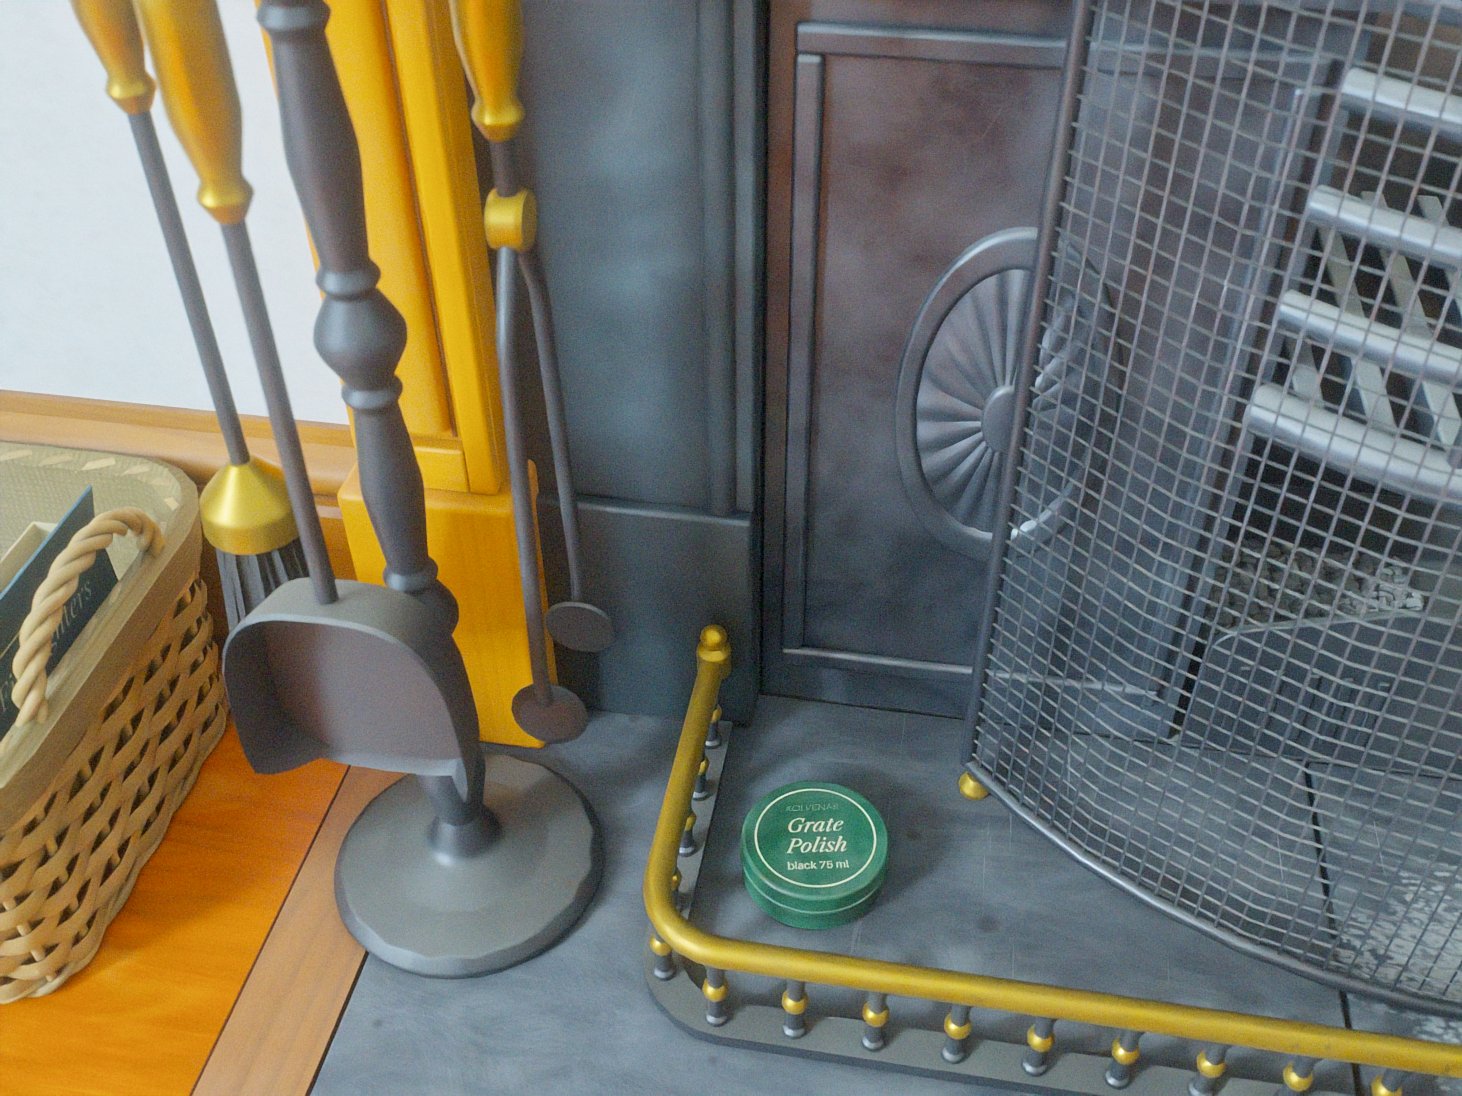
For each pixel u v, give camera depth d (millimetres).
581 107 573
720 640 729
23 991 662
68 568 594
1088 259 604
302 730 589
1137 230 592
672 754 780
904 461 685
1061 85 512
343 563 765
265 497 568
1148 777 766
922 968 601
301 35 436
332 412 726
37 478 733
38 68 625
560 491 584
